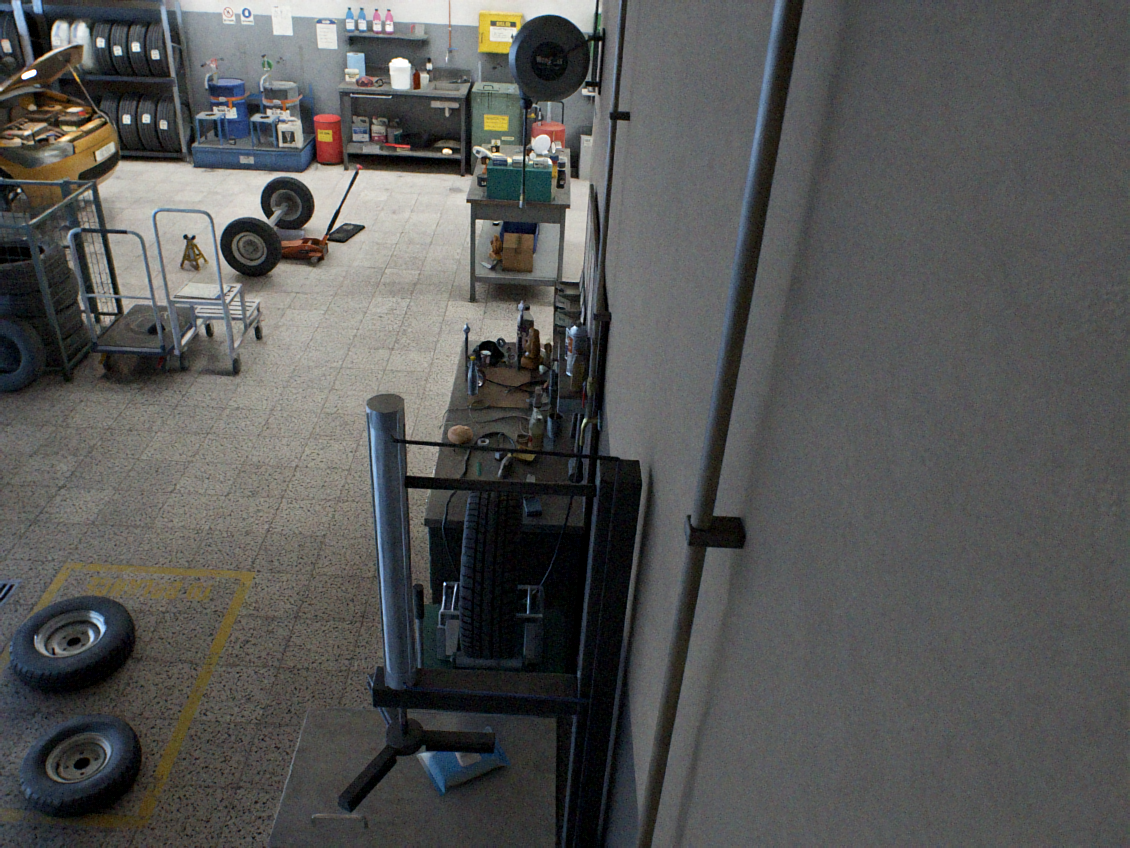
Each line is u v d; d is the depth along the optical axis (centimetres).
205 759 340.6
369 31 974.7
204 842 311.5
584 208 929.4
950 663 45.7
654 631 153.8
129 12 963.2
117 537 447.4
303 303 694.3
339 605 416.1
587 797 212.7
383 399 161.0
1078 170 36.5
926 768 47.7
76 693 363.1
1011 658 39.9
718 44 119.8
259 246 722.0
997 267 42.9
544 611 328.4
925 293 51.0
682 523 130.7
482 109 965.9
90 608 388.6
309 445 527.6
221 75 998.6
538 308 710.5
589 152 997.5
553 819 242.7
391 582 178.6
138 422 538.1
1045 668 37.2
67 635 381.3
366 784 195.1
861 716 57.5
